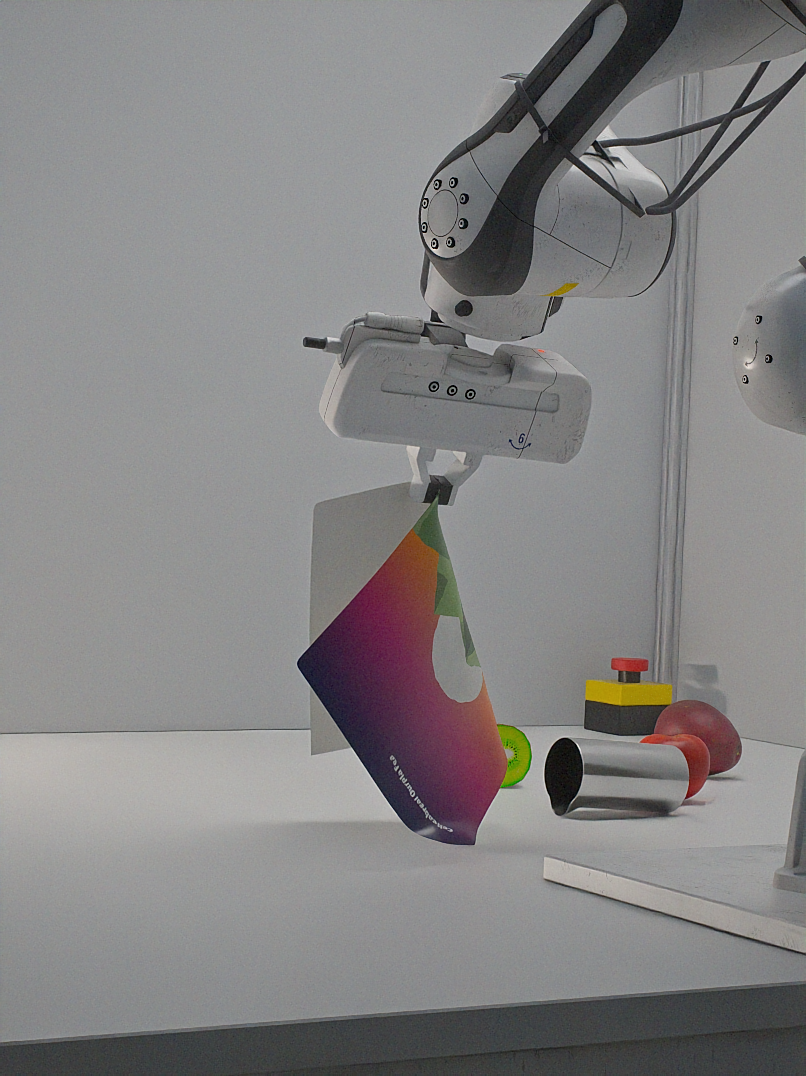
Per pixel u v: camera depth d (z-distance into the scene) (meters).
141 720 2.558
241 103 2.585
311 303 2.633
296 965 1.372
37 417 2.491
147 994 1.281
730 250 2.787
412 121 2.682
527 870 1.743
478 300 1.792
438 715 1.871
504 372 1.845
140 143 2.533
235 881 1.646
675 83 2.843
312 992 1.302
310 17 2.619
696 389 2.835
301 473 2.635
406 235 2.684
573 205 1.671
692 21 1.565
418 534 1.857
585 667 2.816
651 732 2.735
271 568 2.622
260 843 1.819
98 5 2.505
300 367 2.629
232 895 1.591
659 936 1.506
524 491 2.768
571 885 1.672
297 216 2.621
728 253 2.790
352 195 2.651
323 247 2.637
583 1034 1.316
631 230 1.700
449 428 1.849
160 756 2.345
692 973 1.395
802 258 1.581
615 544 2.829
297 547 2.636
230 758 2.352
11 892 1.569
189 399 2.570
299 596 2.639
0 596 2.480
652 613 2.857
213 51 2.567
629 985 1.354
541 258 1.667
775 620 2.702
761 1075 1.386
